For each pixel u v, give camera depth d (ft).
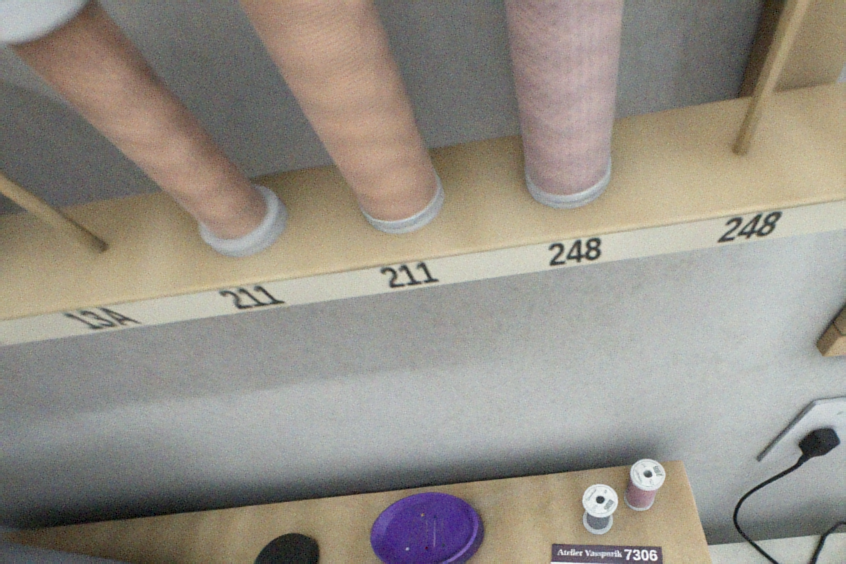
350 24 0.236
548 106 0.279
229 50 0.369
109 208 0.413
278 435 0.997
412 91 0.406
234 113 0.412
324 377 0.806
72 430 0.911
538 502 1.093
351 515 1.137
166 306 0.383
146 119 0.275
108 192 0.470
